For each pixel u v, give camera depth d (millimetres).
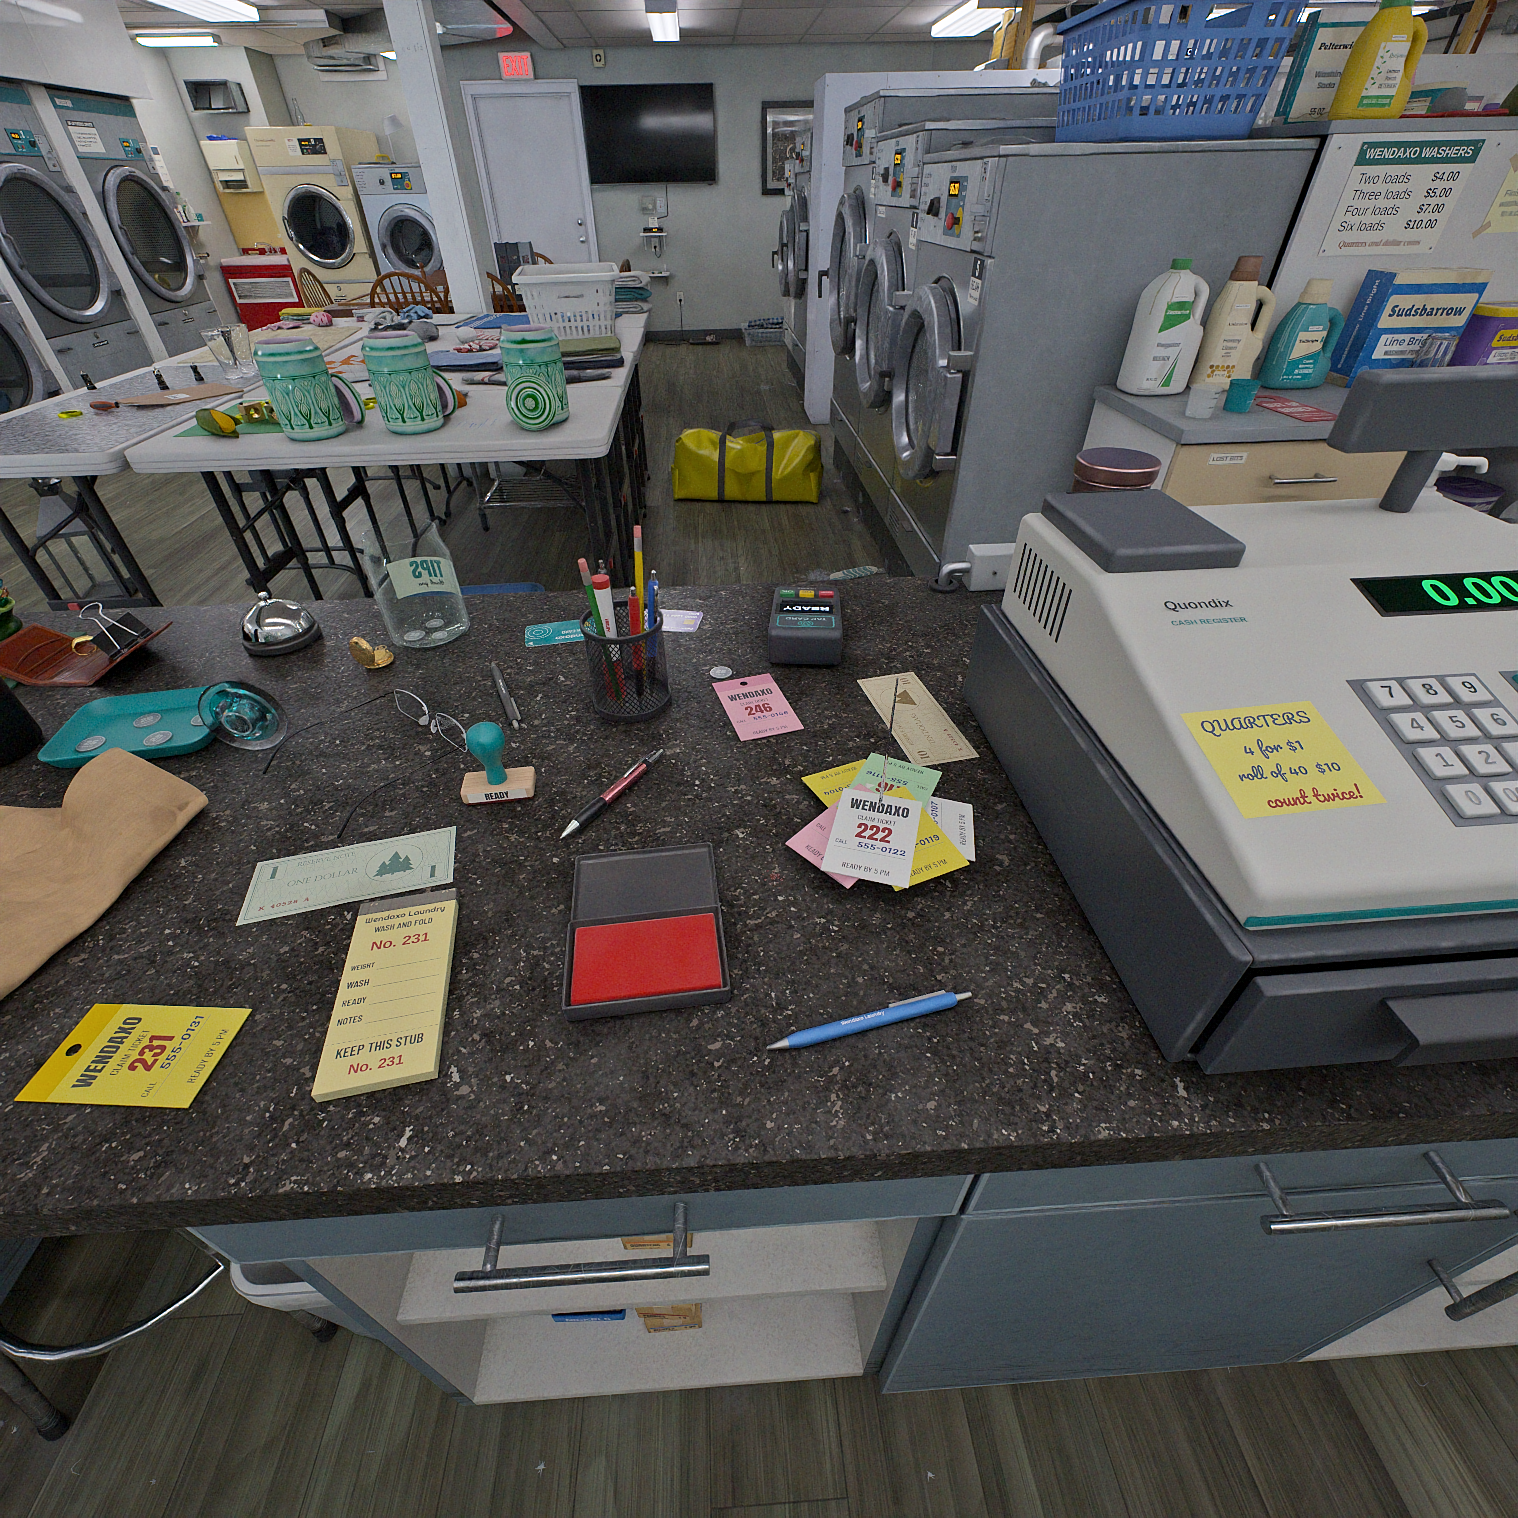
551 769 675
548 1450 981
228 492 4175
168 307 5936
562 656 838
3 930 508
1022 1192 530
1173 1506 930
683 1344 975
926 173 2228
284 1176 399
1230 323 1791
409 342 1778
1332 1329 857
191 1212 401
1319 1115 416
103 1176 401
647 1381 945
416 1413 1013
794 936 521
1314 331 1802
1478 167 1729
